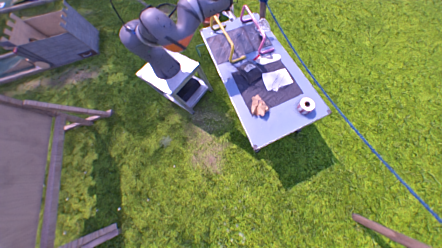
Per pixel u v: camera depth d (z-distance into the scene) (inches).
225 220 49.06
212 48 49.29
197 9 29.26
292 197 51.52
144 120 64.68
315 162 56.23
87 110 57.44
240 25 54.16
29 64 77.11
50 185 43.12
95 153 59.02
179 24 29.83
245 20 54.10
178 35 29.28
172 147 59.52
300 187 52.78
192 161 57.12
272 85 42.70
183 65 52.42
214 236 47.33
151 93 70.50
